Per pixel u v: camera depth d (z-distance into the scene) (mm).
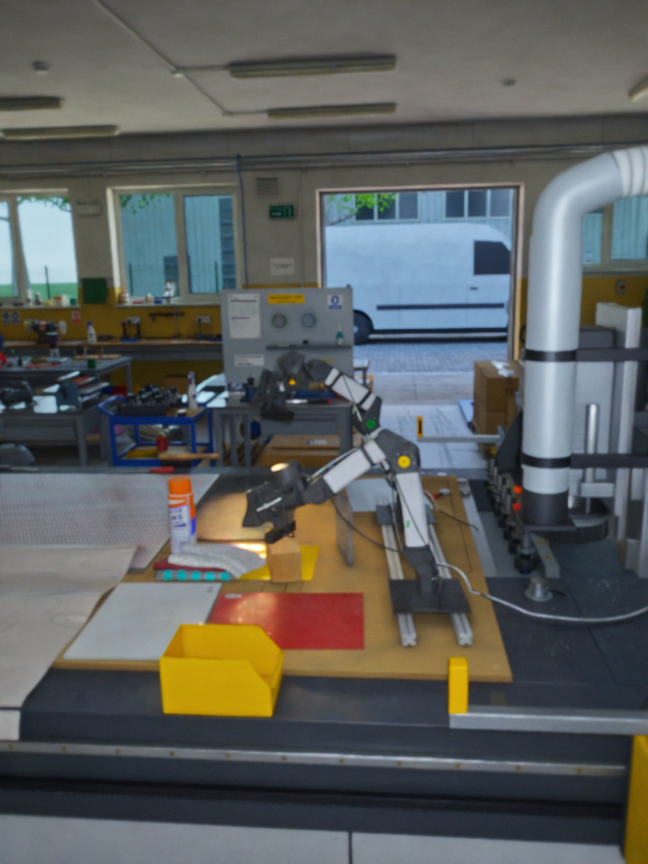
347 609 1946
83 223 8993
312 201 8683
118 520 2669
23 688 1632
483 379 6702
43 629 1883
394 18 4583
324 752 1530
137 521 2654
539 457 1507
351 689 1615
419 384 10626
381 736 1524
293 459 5388
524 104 7257
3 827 1686
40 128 7899
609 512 1626
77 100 6630
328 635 1813
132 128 8040
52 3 4185
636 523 1597
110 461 5278
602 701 1551
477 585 2082
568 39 5113
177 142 8657
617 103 7313
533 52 5418
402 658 1710
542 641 1798
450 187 8750
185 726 1562
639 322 1494
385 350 14732
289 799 1556
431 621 1881
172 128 8095
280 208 8695
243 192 8727
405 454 1826
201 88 6287
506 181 8434
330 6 4341
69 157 8828
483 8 4437
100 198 8905
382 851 1606
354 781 1554
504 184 8574
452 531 2499
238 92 6466
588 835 1532
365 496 2882
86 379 5091
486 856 1584
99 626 1875
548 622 1883
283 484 1938
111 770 1605
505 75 6083
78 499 2921
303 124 8039
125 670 1712
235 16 4477
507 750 1504
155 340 8853
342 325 4918
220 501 2853
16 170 8721
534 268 1448
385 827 1573
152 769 1595
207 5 4276
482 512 3151
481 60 5604
